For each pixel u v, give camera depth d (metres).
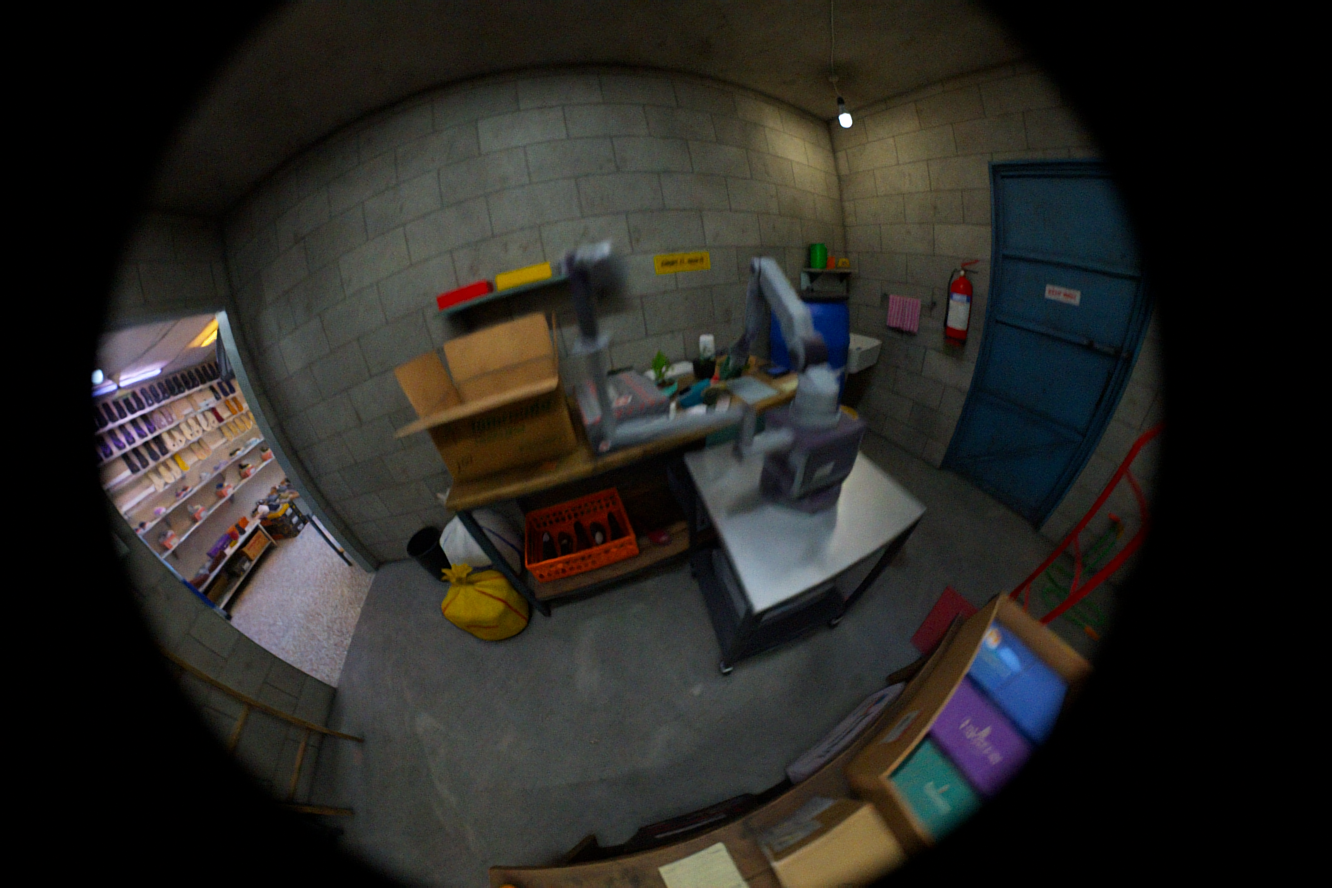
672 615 0.998
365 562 1.167
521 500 1.394
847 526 0.465
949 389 1.030
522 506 1.410
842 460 0.491
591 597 1.141
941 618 0.471
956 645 0.216
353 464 1.041
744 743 0.425
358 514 1.134
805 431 0.498
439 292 0.957
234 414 1.096
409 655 0.745
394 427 1.078
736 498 0.646
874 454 1.541
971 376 0.857
